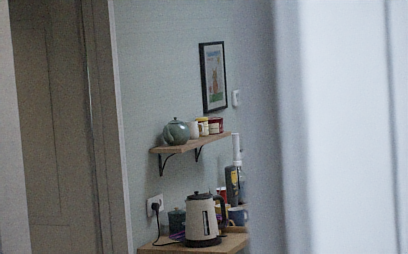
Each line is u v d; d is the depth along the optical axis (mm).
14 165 1769
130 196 3997
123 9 3977
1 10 1742
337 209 419
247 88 411
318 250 391
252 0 404
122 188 3931
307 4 383
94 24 3883
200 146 4708
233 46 5165
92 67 3907
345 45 439
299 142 387
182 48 4531
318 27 398
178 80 4479
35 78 4032
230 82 5111
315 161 389
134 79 4056
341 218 425
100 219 4014
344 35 438
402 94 573
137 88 4080
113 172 3939
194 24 4673
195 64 4673
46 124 4039
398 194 561
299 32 380
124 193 3937
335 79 421
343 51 436
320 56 400
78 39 3922
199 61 4720
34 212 4129
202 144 4311
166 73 4357
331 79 415
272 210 413
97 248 4030
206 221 3969
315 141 390
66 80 3963
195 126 4387
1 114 1735
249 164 415
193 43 4656
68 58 3944
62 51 3952
